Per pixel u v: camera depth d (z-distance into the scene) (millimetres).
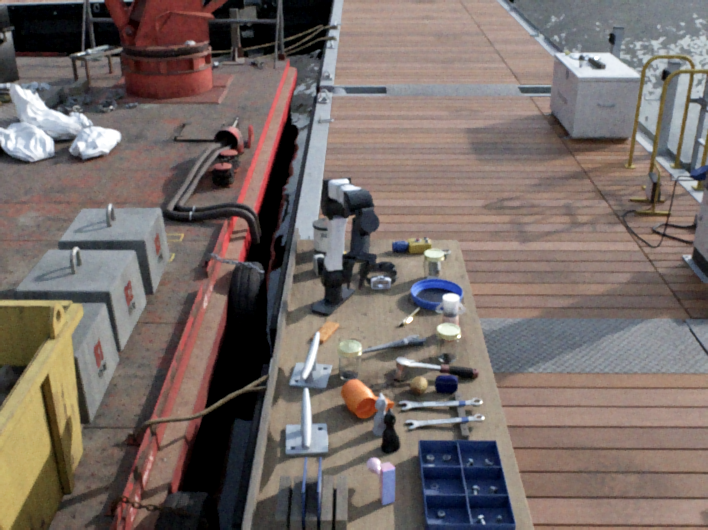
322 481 1970
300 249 3270
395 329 2706
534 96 8595
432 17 12948
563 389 3801
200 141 7212
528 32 11798
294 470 2080
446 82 9118
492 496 1936
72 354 3112
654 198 5634
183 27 8442
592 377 3890
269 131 7812
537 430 3529
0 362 3131
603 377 3890
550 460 3352
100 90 8851
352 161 6718
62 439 2925
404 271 3090
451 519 1917
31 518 2725
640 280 4789
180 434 3672
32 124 7115
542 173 6441
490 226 5508
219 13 15083
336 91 8788
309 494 1927
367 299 2893
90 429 3544
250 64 9966
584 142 7148
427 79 9245
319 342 2628
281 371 2485
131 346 4152
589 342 4162
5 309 3072
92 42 10244
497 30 11935
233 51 10258
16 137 6905
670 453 3389
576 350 4094
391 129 7520
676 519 3047
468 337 2659
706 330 4262
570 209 5771
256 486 1954
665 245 5223
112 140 6945
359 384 2288
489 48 10778
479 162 6684
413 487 2022
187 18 8426
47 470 2864
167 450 3572
